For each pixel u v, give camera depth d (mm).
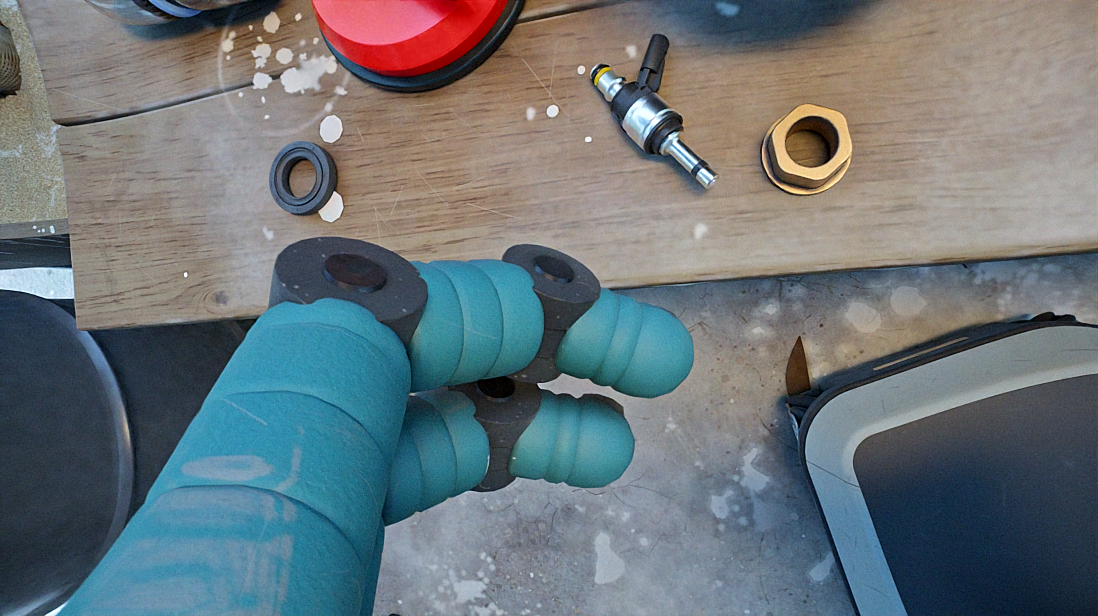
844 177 243
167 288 344
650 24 263
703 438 1087
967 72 229
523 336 64
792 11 247
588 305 68
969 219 230
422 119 295
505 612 1201
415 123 296
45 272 1551
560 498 1164
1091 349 732
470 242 289
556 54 276
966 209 230
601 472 74
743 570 1071
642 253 266
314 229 314
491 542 1207
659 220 264
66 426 741
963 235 231
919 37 233
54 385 748
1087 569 723
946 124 231
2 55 796
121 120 353
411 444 64
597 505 1144
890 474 774
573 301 66
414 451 64
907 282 987
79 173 363
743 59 253
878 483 778
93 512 772
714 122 257
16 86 820
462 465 68
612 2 272
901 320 991
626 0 271
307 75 312
